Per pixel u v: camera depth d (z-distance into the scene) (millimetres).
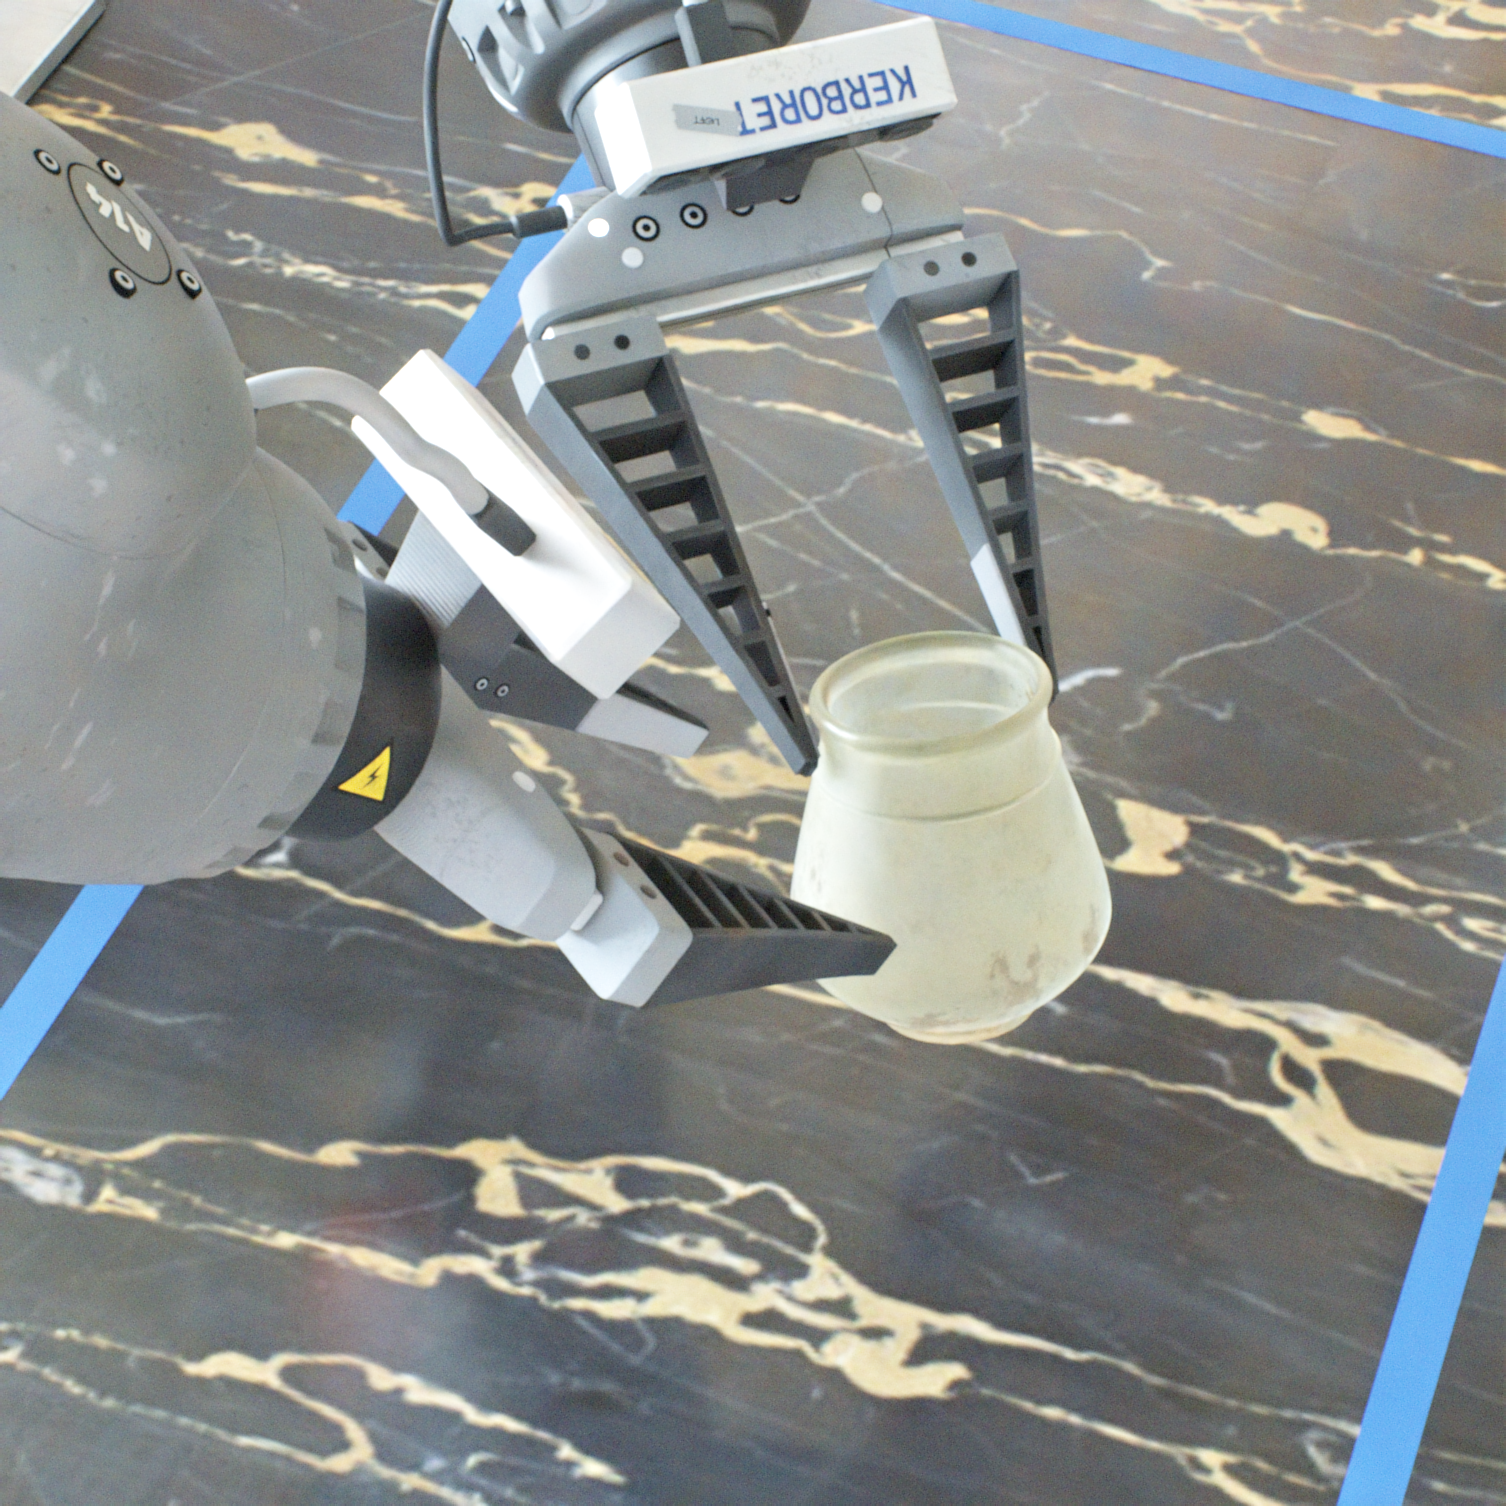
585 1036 1364
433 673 961
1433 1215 1328
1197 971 1399
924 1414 1262
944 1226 1315
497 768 971
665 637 954
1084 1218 1320
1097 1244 1313
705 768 1457
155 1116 1331
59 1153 1319
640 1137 1335
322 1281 1287
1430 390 1626
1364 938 1413
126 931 1388
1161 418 1606
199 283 837
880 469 1576
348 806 956
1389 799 1462
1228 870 1433
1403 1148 1347
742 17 1186
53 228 800
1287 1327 1293
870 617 1517
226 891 1403
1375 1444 1263
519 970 1384
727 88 1127
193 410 818
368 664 944
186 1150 1322
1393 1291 1305
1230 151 1732
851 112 1138
